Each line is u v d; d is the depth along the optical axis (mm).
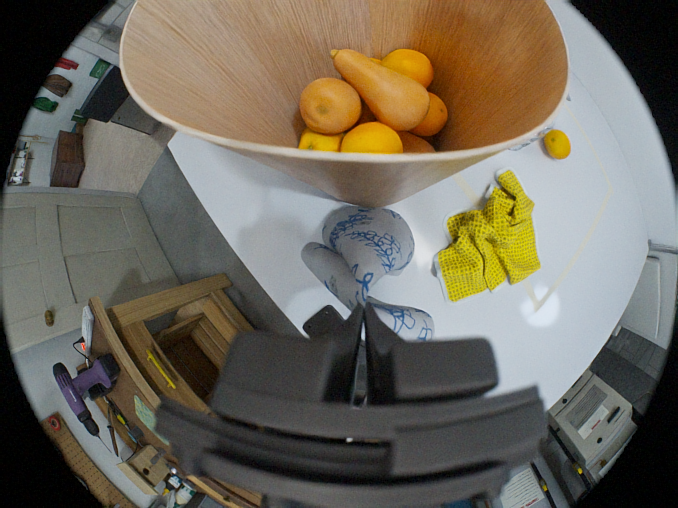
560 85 52
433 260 365
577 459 317
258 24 133
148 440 454
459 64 168
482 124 164
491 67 126
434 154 64
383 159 65
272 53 180
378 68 173
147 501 255
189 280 1324
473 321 364
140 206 1314
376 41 208
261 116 210
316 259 237
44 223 423
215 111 127
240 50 142
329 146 242
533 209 326
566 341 332
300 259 396
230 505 411
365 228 239
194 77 105
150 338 580
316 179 114
